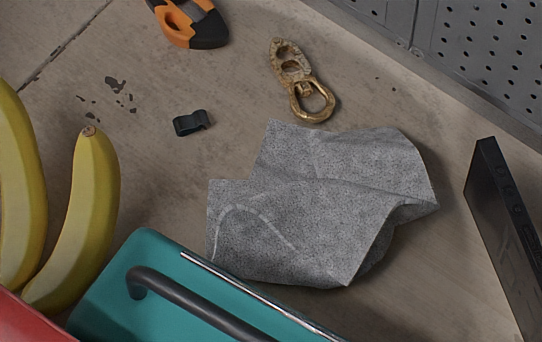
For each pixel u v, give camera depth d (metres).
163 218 1.053
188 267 0.869
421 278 1.031
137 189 1.065
